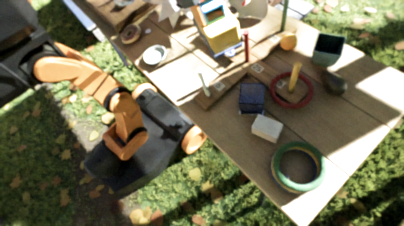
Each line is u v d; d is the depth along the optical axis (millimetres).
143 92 1528
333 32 1785
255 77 808
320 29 1821
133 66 1960
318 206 611
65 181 1605
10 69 668
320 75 790
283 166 674
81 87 879
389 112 691
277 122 687
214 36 489
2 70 654
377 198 1216
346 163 647
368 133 674
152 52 968
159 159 1375
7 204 1602
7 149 1824
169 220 1367
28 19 603
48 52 729
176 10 857
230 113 784
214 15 516
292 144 647
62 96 1982
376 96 721
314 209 609
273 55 863
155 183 1486
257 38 915
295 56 844
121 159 1331
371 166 1283
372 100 717
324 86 732
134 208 1435
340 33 1769
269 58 860
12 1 552
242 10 959
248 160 701
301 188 590
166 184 1470
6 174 1718
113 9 1144
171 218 1370
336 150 668
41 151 1757
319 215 1243
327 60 749
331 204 1234
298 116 736
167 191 1448
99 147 1277
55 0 2693
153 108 1524
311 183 597
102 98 1002
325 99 746
